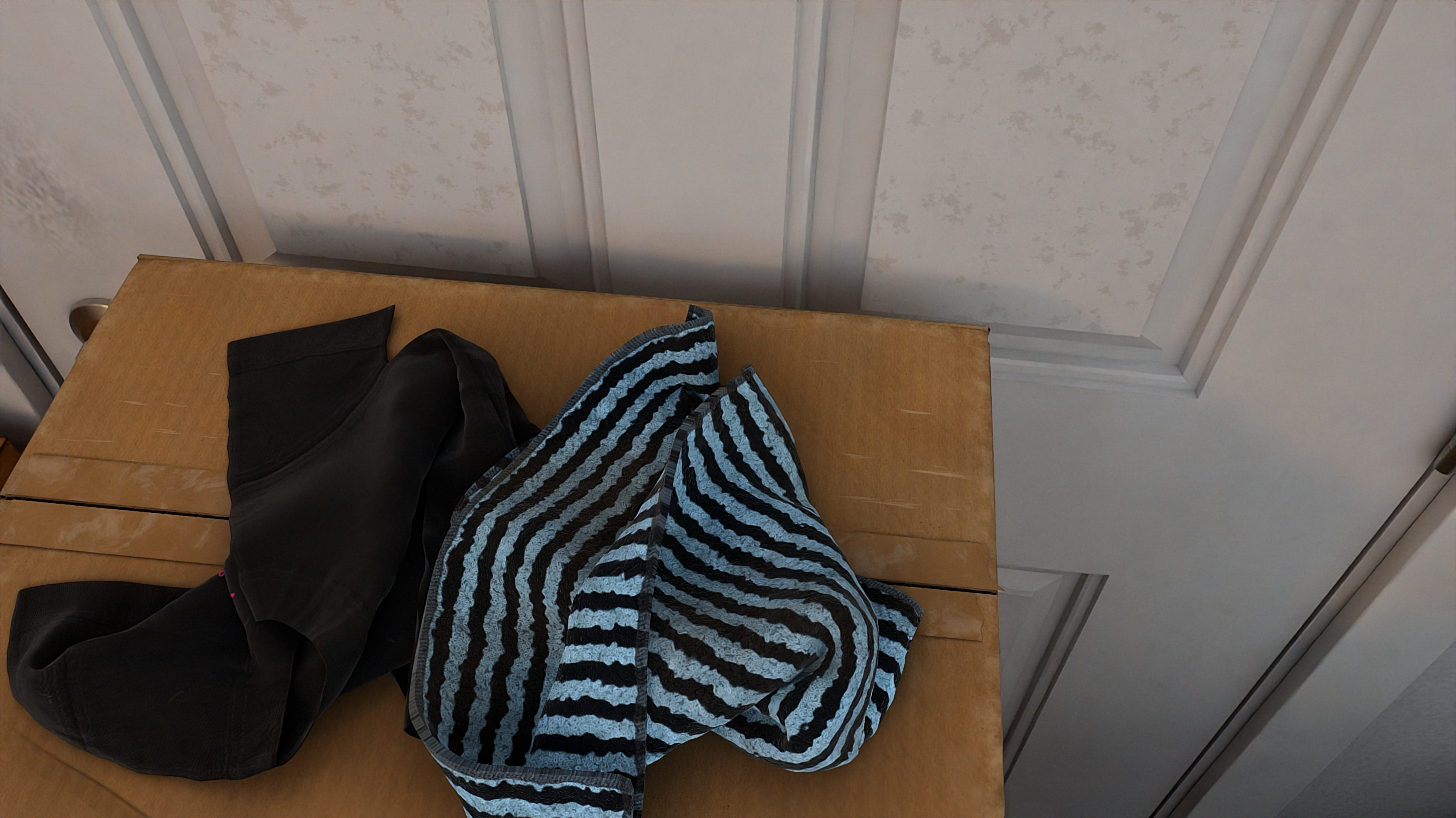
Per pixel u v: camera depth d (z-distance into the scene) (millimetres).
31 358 848
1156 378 731
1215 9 534
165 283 640
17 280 785
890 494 563
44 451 572
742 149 626
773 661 454
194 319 625
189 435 579
